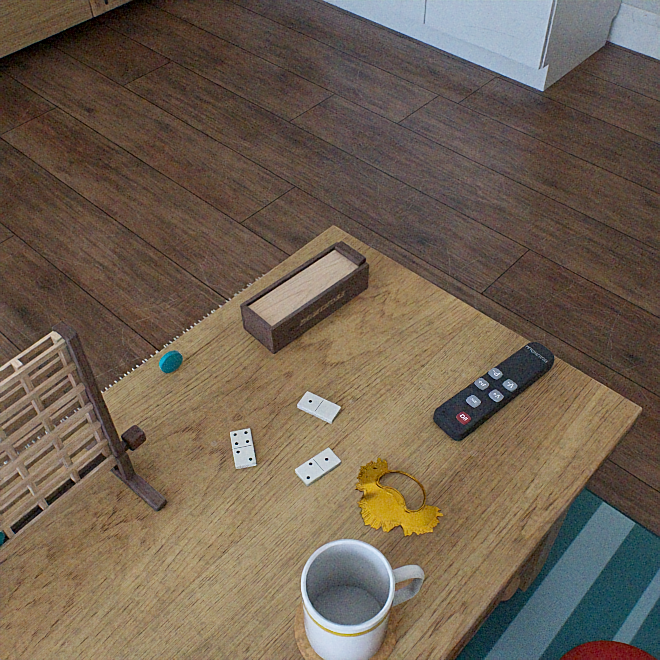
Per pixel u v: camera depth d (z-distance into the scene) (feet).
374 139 6.728
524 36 6.775
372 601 2.429
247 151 6.637
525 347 3.086
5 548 2.422
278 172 6.432
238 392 3.035
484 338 3.203
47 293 5.520
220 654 2.363
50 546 2.610
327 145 6.679
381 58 7.650
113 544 2.611
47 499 2.539
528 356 3.055
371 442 2.870
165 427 2.928
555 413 2.945
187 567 2.553
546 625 3.869
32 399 2.187
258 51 7.779
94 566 2.560
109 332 5.261
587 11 7.005
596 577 4.032
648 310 5.323
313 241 3.622
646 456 4.541
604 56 7.612
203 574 2.536
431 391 3.024
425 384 3.047
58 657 2.364
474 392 2.940
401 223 5.975
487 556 2.563
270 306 3.155
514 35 6.840
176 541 2.615
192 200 6.202
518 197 6.165
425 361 3.126
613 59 7.571
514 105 7.053
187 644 2.385
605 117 6.902
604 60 7.561
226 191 6.273
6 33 7.285
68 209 6.149
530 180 6.310
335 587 2.460
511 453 2.829
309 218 6.031
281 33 8.021
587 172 6.370
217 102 7.161
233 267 5.672
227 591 2.496
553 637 3.829
